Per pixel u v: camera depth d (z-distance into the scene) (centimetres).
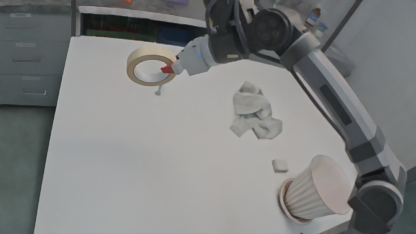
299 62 22.8
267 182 63.4
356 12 112.5
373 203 16.2
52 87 149.3
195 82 88.0
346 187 44.5
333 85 19.6
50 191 61.1
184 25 163.9
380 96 101.3
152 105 79.7
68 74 87.1
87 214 58.0
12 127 168.9
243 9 27.2
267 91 88.6
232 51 31.6
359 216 18.1
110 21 147.4
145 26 143.7
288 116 80.7
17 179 146.1
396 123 88.4
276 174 65.1
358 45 116.9
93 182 63.0
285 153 69.9
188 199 60.6
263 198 60.3
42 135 165.8
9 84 148.5
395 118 89.2
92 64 91.0
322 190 52.5
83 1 102.6
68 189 61.7
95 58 93.3
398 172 14.8
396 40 82.6
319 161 50.7
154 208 59.1
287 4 134.7
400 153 84.5
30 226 129.5
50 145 69.2
